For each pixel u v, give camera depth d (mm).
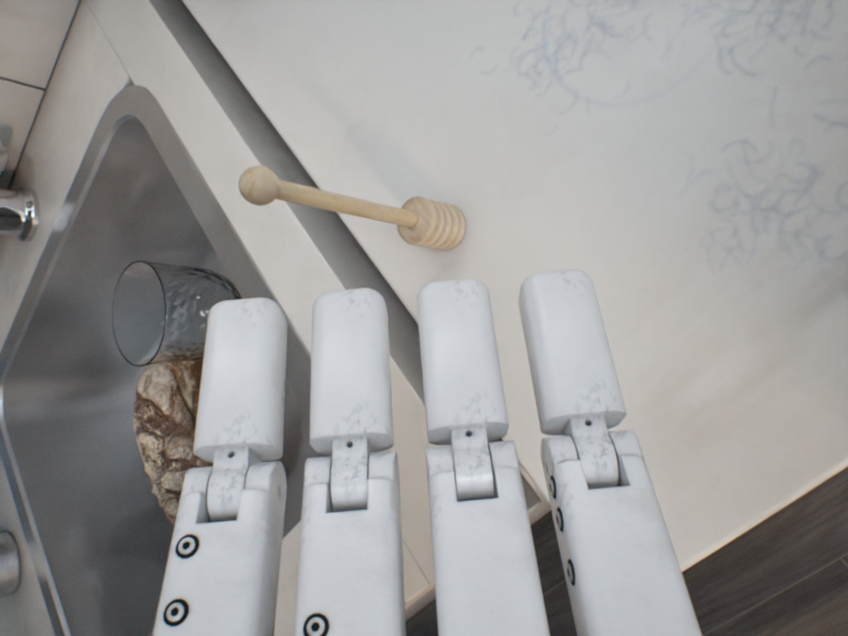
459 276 261
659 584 78
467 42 260
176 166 396
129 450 654
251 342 104
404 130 281
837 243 179
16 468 565
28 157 554
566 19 232
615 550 82
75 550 545
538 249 239
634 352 215
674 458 206
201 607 80
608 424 102
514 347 245
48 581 515
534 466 238
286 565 327
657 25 211
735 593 987
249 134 367
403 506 278
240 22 358
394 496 91
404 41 281
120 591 545
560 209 233
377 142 291
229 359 103
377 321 106
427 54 273
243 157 354
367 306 107
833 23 180
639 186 215
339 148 306
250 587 82
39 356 592
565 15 233
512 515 86
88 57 481
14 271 570
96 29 474
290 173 363
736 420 195
